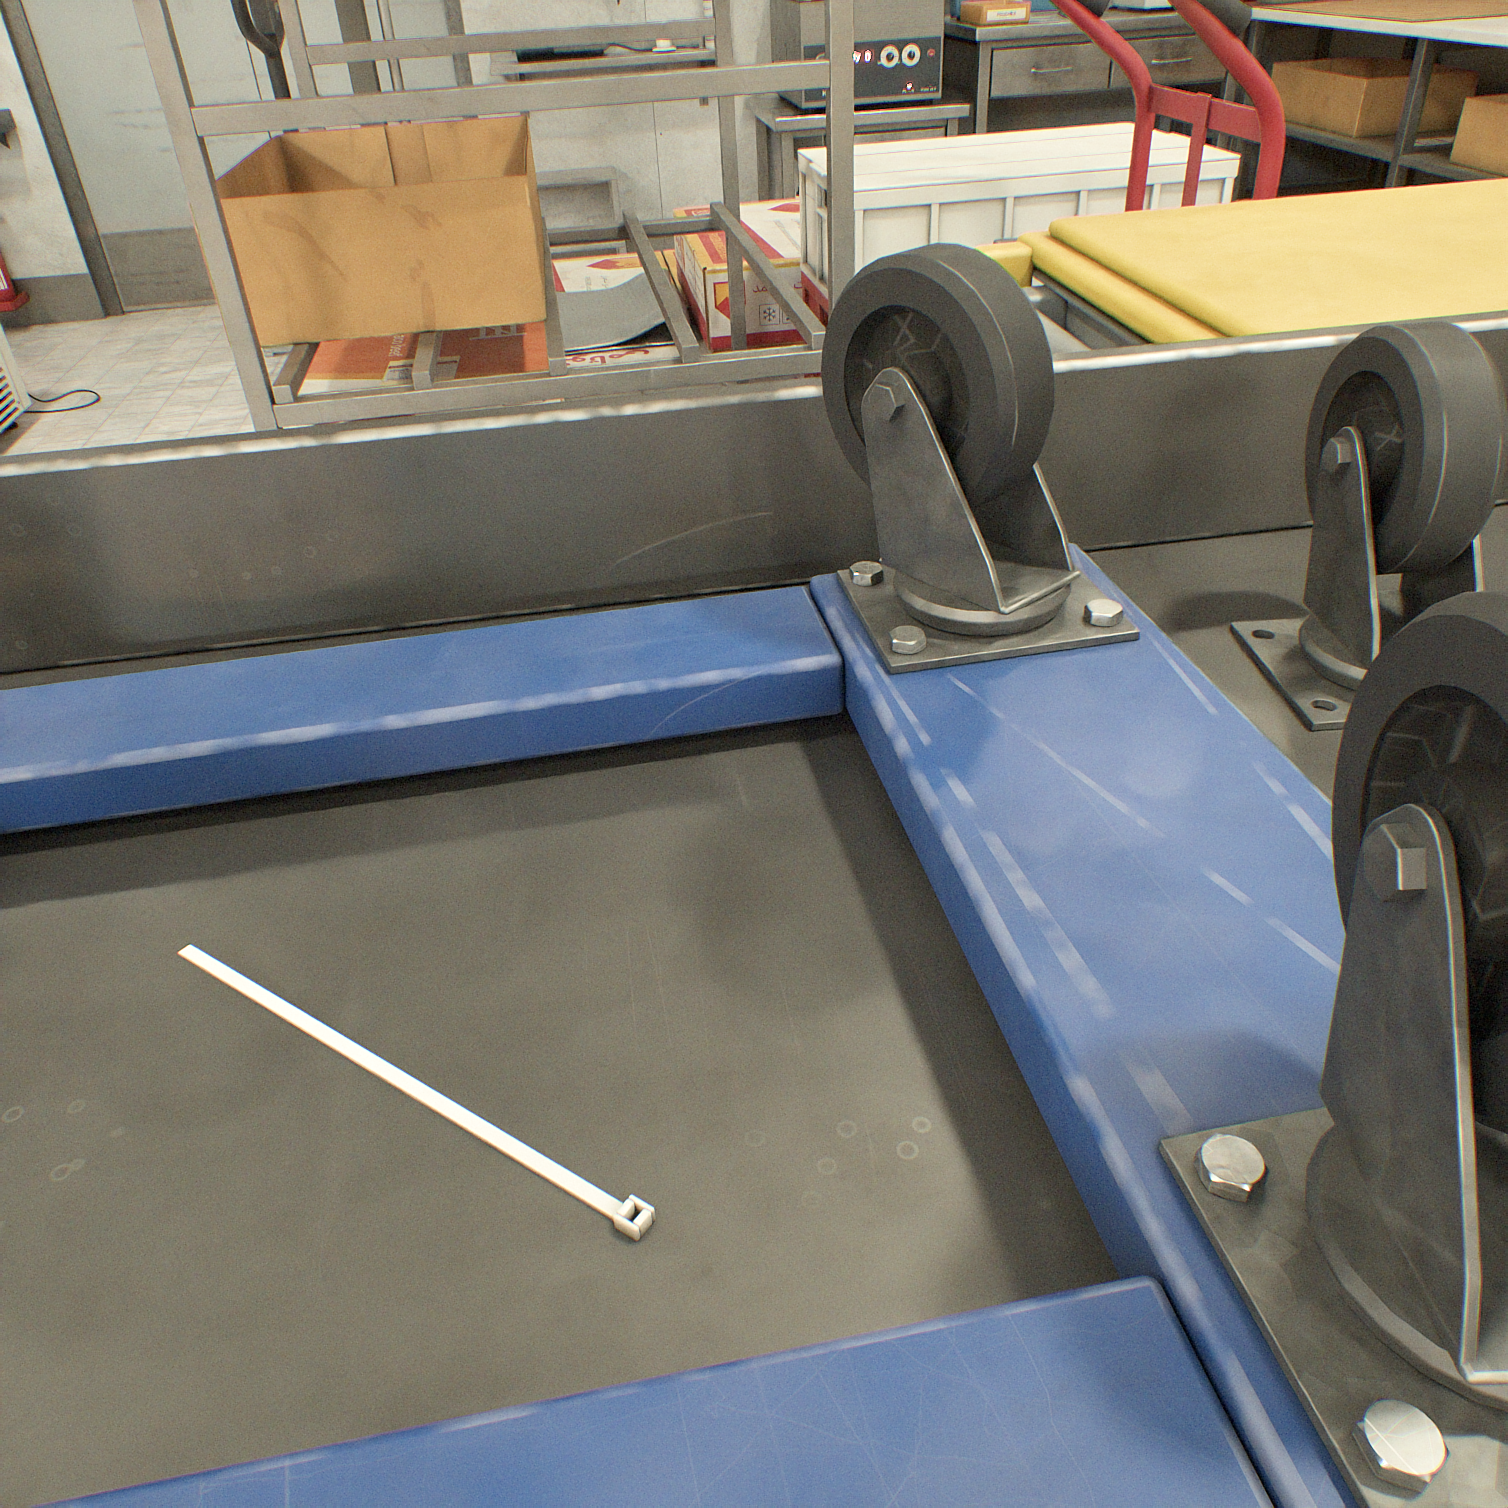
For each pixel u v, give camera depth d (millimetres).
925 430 452
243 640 588
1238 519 631
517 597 596
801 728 506
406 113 1196
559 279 2951
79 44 4419
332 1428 276
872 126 4299
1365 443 488
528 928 413
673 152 4852
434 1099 352
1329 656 502
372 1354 291
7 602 560
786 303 1511
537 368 1737
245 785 463
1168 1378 240
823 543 604
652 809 465
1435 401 449
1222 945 332
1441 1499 212
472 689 475
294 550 566
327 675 490
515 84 1199
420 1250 313
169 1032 381
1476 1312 214
